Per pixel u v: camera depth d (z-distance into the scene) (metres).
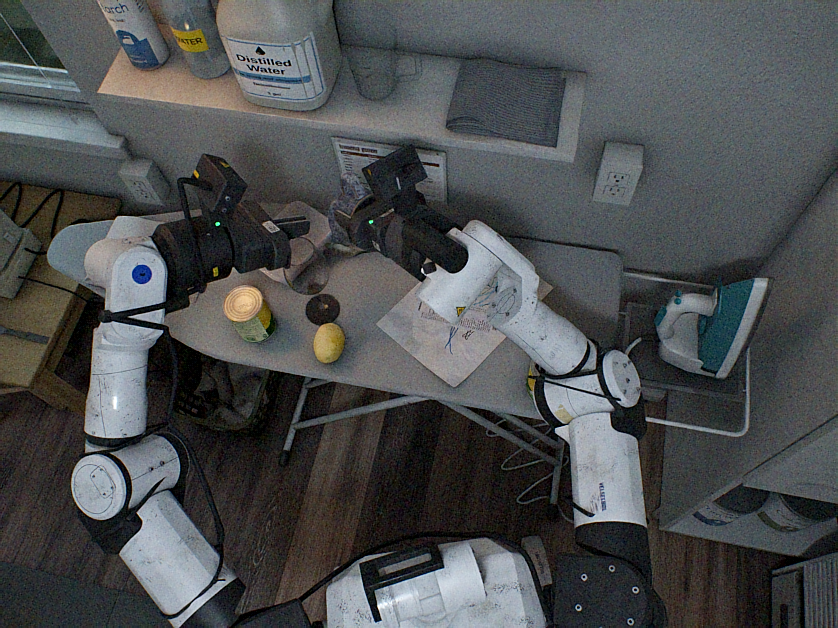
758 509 1.921
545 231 1.527
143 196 1.664
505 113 1.063
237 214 0.950
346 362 1.352
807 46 0.979
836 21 0.936
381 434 2.227
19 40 1.330
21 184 1.812
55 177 1.778
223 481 2.185
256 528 2.115
